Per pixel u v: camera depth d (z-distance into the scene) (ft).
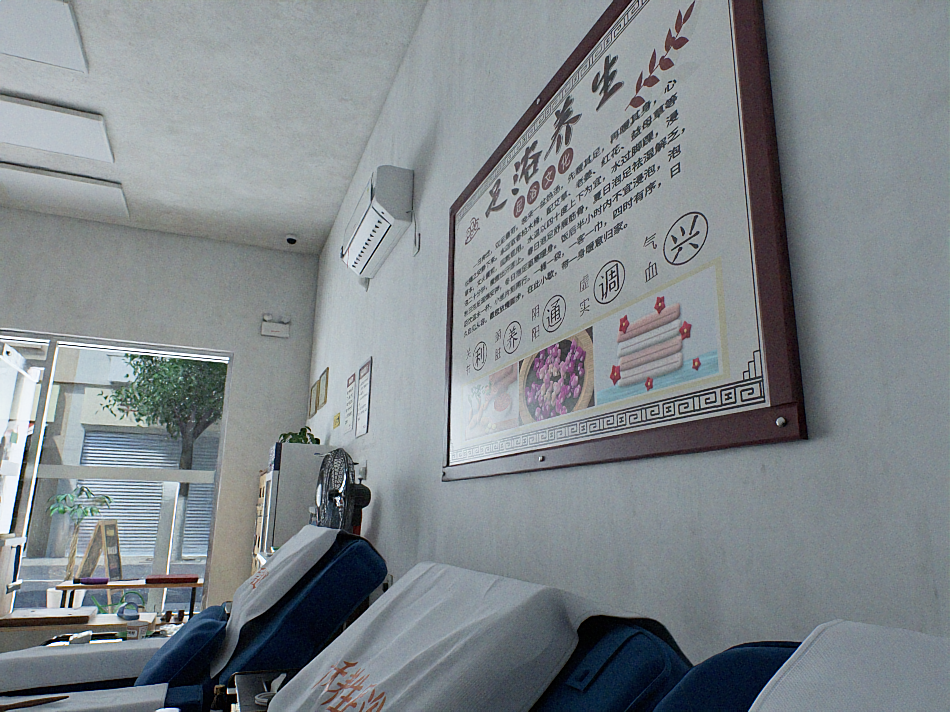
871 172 2.771
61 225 19.011
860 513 2.657
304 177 16.622
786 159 3.218
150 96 13.474
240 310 20.403
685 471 3.672
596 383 4.594
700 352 3.613
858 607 2.623
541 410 5.344
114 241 19.458
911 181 2.600
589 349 4.731
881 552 2.557
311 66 12.469
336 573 5.790
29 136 14.720
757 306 3.255
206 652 5.928
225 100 13.557
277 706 3.318
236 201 17.988
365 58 12.220
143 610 16.763
